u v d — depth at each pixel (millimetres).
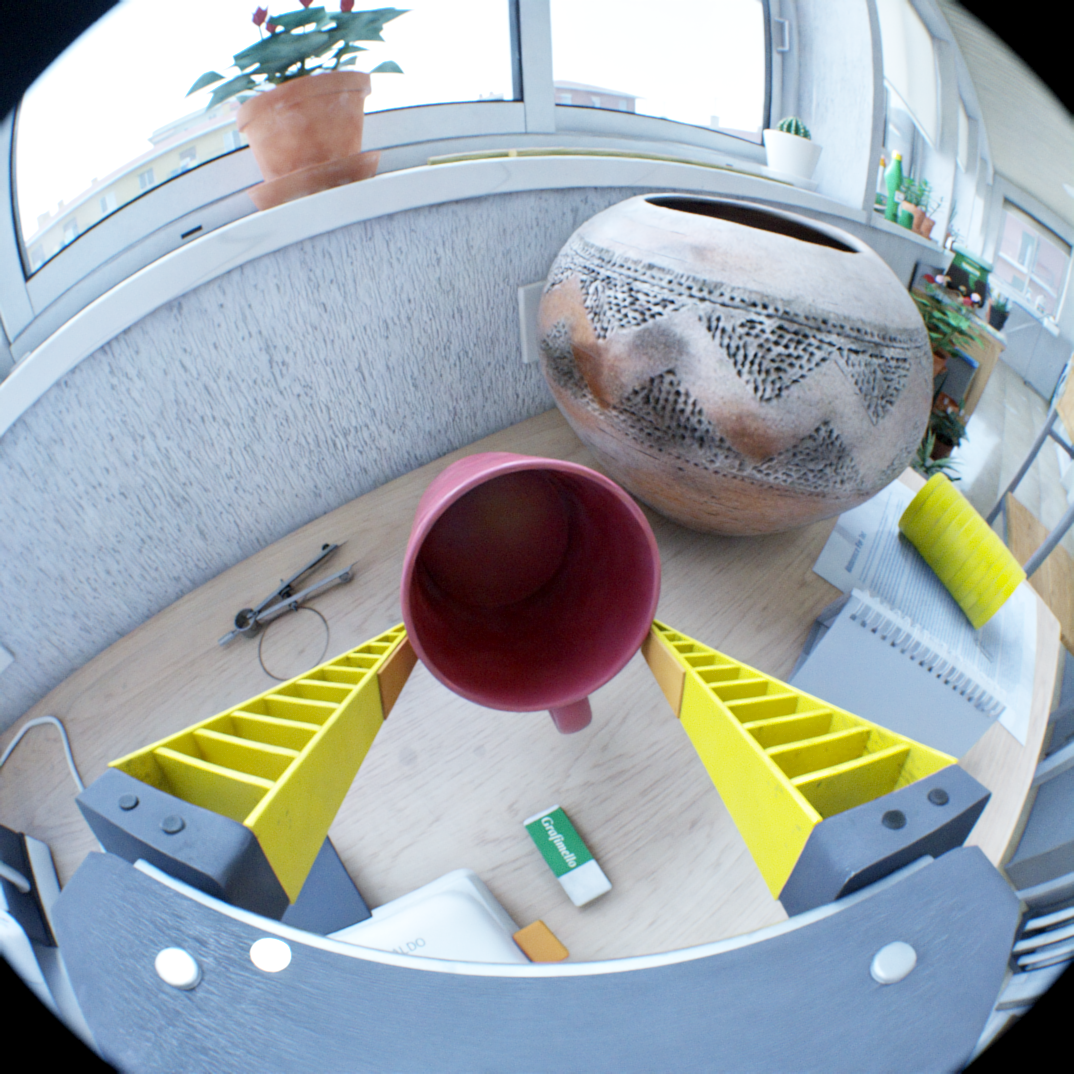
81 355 150
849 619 215
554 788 226
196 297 200
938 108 531
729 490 211
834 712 78
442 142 345
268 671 272
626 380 202
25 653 200
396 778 229
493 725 252
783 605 296
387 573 327
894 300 157
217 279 202
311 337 277
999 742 186
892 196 689
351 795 220
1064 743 497
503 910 168
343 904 154
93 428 192
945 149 698
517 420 460
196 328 214
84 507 213
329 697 97
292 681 96
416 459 414
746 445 187
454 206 269
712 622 291
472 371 387
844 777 57
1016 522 674
